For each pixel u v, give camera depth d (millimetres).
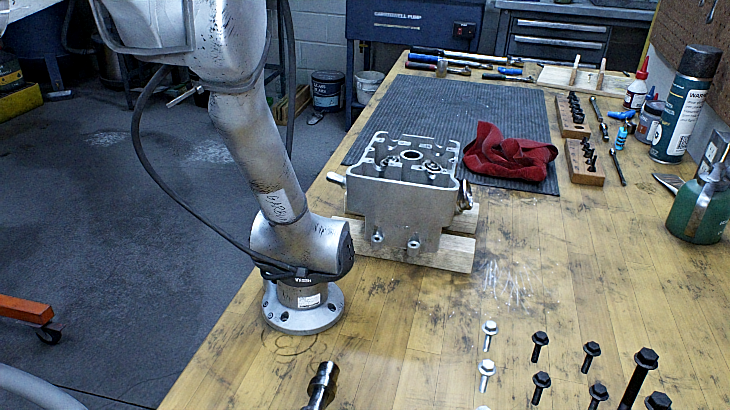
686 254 821
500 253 803
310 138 3307
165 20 293
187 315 1922
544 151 1018
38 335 1759
